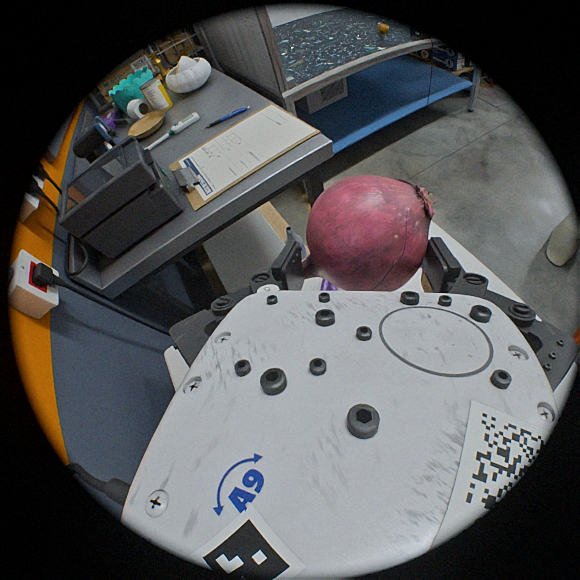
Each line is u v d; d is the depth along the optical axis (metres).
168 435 0.051
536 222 1.255
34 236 0.388
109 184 0.407
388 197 0.119
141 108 0.832
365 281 0.131
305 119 1.723
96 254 0.540
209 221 0.519
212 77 0.862
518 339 0.062
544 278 1.125
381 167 1.672
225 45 1.160
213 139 0.629
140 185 0.439
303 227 1.596
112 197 0.425
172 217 0.533
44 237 0.417
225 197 0.519
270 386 0.053
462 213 1.386
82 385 0.338
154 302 0.630
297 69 1.121
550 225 1.226
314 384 0.055
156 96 0.759
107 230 0.464
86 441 0.286
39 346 0.299
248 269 0.927
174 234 0.507
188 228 0.505
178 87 0.787
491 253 1.248
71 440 0.264
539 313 1.067
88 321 0.428
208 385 0.061
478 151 1.559
